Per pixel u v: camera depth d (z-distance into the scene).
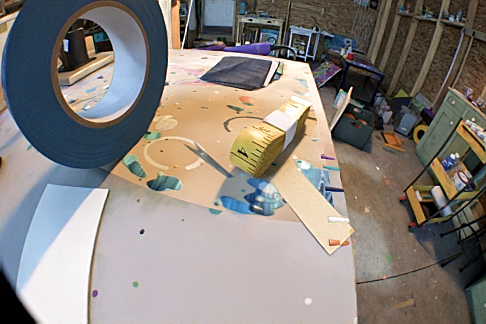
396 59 2.684
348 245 0.078
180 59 0.311
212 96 0.195
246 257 0.071
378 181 1.187
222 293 0.054
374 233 0.830
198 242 0.073
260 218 0.090
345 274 0.064
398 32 2.551
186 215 0.084
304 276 0.064
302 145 0.145
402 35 2.431
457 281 0.386
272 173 0.117
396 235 0.801
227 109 0.176
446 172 0.719
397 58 2.649
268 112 0.181
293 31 3.258
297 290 0.058
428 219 0.684
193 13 3.316
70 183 0.071
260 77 0.238
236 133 0.147
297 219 0.091
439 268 0.527
